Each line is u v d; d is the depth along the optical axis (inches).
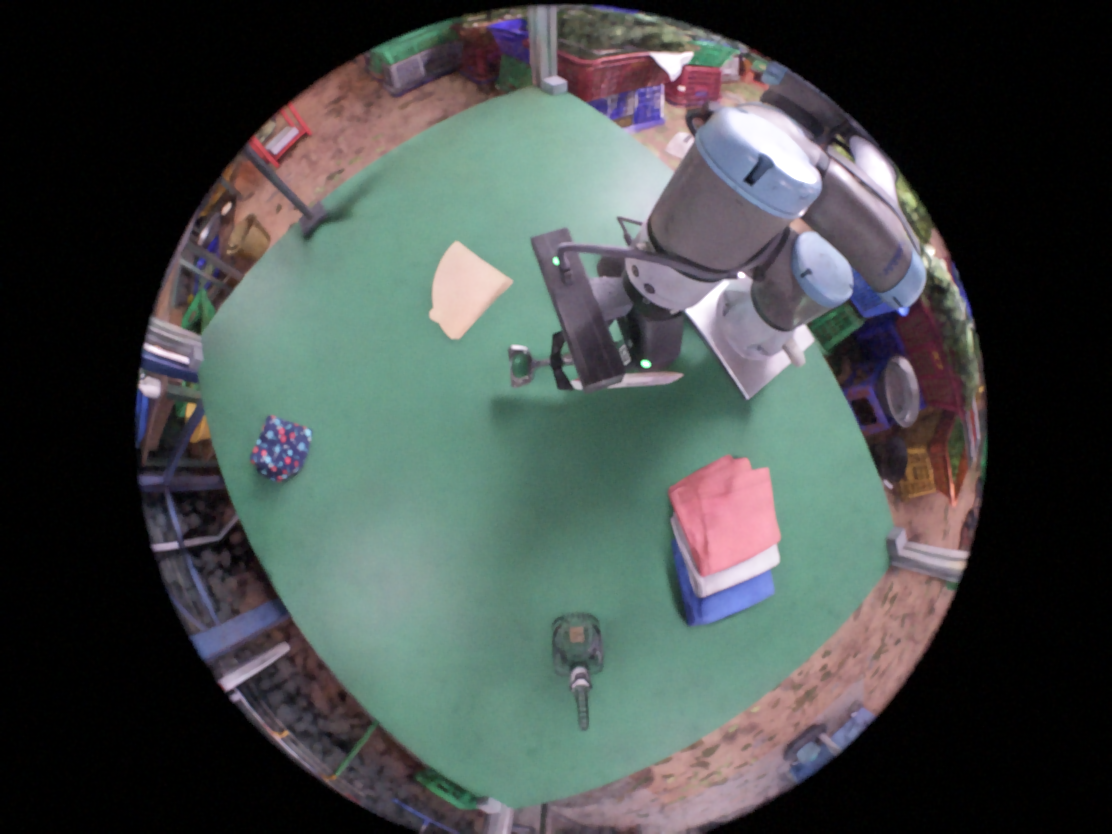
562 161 21.28
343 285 20.73
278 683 37.86
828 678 53.09
